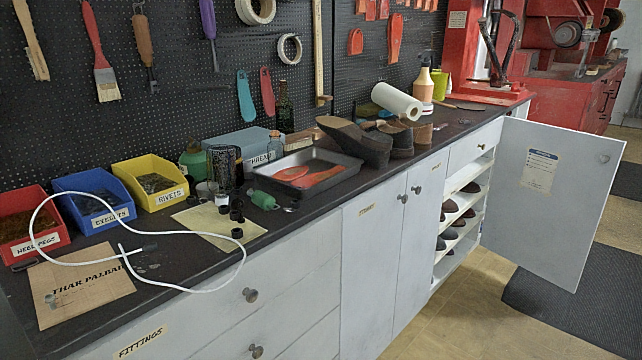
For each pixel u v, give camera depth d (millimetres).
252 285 753
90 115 859
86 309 557
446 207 1600
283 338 882
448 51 1946
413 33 1785
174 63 971
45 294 587
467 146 1453
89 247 703
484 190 1806
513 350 1526
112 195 856
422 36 1854
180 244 719
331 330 1044
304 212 831
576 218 1560
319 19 1289
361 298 1128
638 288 1853
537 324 1651
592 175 1474
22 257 674
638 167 3260
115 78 857
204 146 1048
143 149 971
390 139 1023
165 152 1018
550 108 2507
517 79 2586
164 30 932
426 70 1696
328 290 975
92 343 550
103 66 833
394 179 1081
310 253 871
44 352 494
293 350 928
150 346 610
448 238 1667
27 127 779
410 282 1392
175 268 652
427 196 1293
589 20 2553
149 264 663
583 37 2366
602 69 2832
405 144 1106
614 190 2853
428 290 1568
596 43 3625
